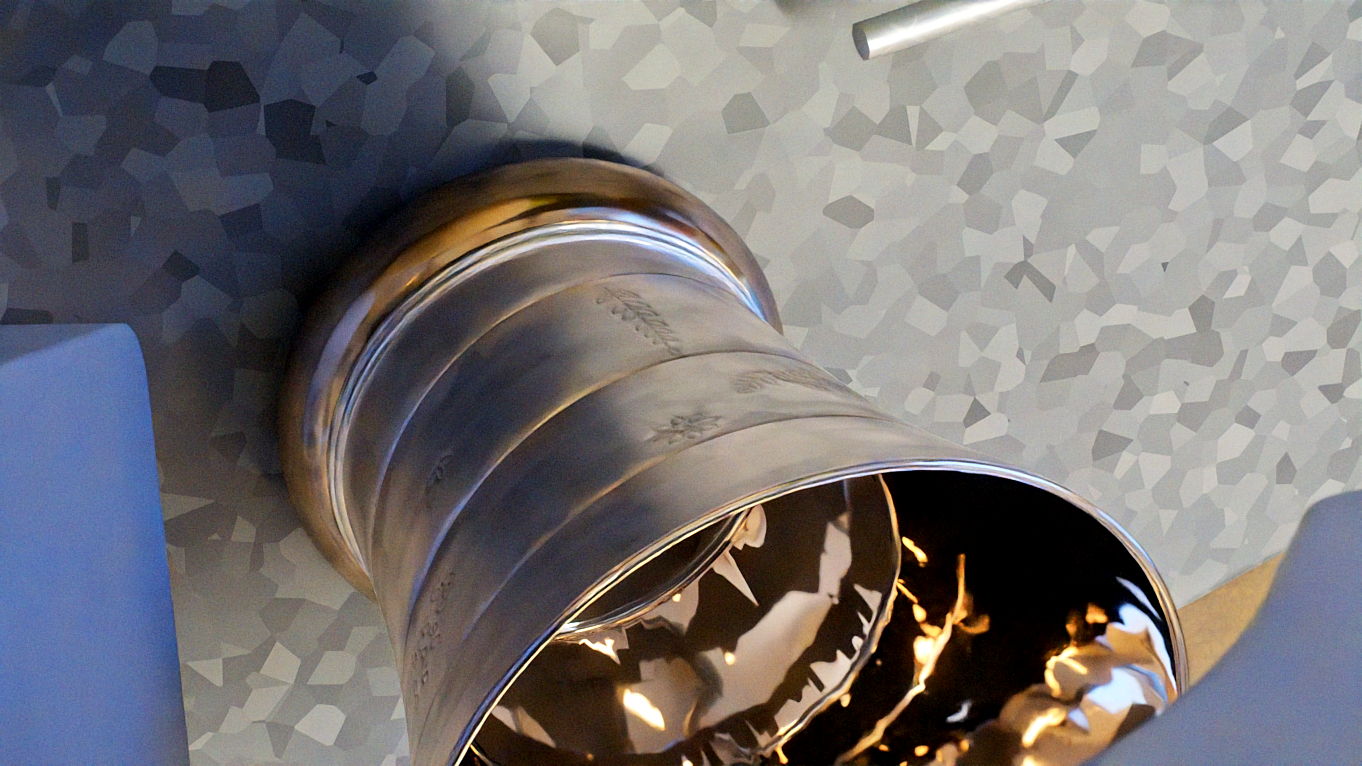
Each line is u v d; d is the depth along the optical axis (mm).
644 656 176
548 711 169
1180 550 220
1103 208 195
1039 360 201
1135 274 200
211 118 160
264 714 187
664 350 144
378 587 154
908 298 192
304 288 169
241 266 167
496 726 164
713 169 178
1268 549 225
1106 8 185
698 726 169
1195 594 224
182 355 168
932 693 158
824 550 170
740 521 179
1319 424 219
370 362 161
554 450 136
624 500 125
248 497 177
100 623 114
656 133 175
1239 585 1543
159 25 155
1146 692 142
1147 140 194
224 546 178
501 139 170
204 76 158
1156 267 201
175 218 163
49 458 106
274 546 180
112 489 117
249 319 169
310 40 160
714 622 176
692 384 138
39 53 153
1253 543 224
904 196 187
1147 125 193
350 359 163
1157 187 197
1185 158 196
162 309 166
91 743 112
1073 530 136
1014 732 152
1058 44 185
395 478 151
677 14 170
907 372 196
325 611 185
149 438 124
